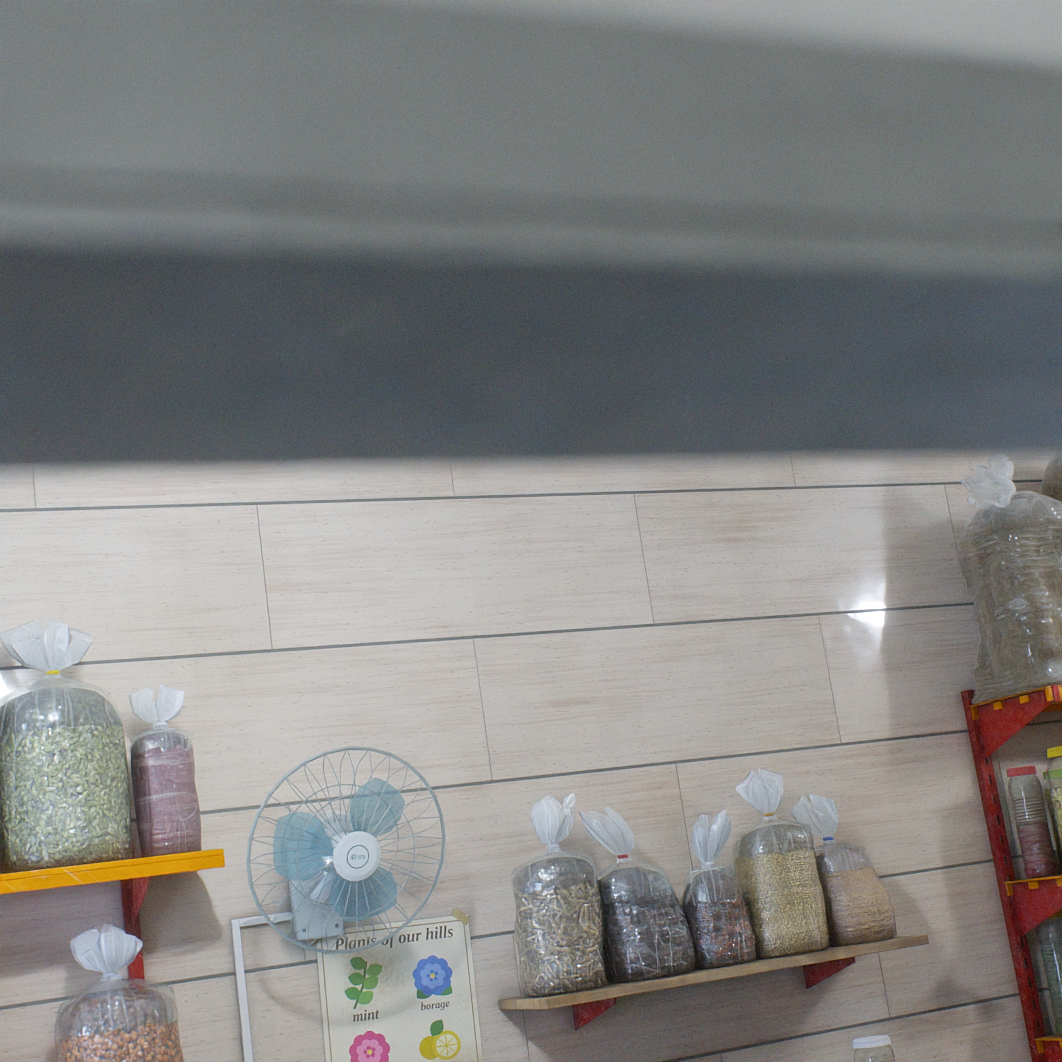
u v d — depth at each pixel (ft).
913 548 14.282
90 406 1.224
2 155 0.938
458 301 1.119
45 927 10.723
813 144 1.180
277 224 0.996
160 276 1.008
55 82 0.962
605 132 1.109
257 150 1.003
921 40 1.261
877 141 1.205
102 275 0.994
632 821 12.579
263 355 1.169
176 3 1.005
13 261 0.957
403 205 1.039
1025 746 14.235
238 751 11.509
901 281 1.203
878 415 1.562
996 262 1.222
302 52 1.032
